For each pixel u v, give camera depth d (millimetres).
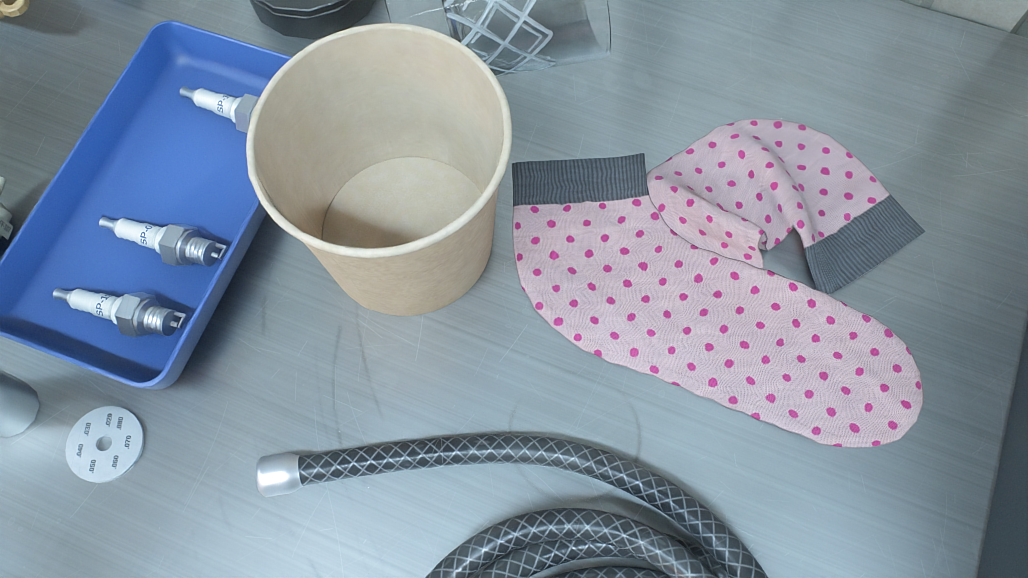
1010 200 477
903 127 496
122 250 471
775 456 426
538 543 398
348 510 419
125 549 414
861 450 426
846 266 460
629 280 458
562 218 475
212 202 482
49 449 433
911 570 405
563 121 501
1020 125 496
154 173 489
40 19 535
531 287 460
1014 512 494
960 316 452
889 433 427
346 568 409
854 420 429
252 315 458
